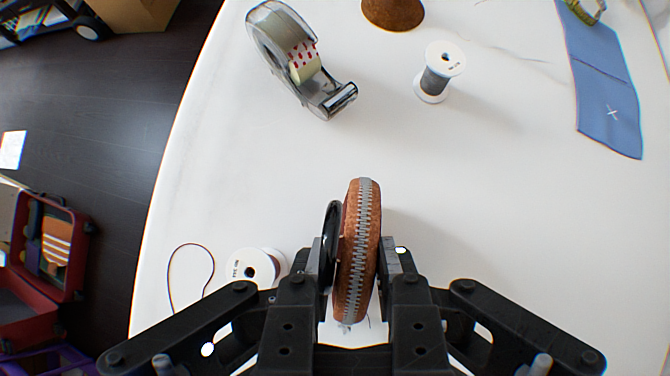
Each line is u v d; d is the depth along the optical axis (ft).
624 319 0.626
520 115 0.767
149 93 3.574
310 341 0.221
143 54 3.714
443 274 0.702
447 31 0.826
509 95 0.779
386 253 0.405
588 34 0.814
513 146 0.751
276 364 0.196
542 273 0.684
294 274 0.354
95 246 3.229
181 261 0.737
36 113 3.714
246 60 0.834
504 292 0.683
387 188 0.747
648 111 0.750
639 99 0.761
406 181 0.748
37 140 3.605
